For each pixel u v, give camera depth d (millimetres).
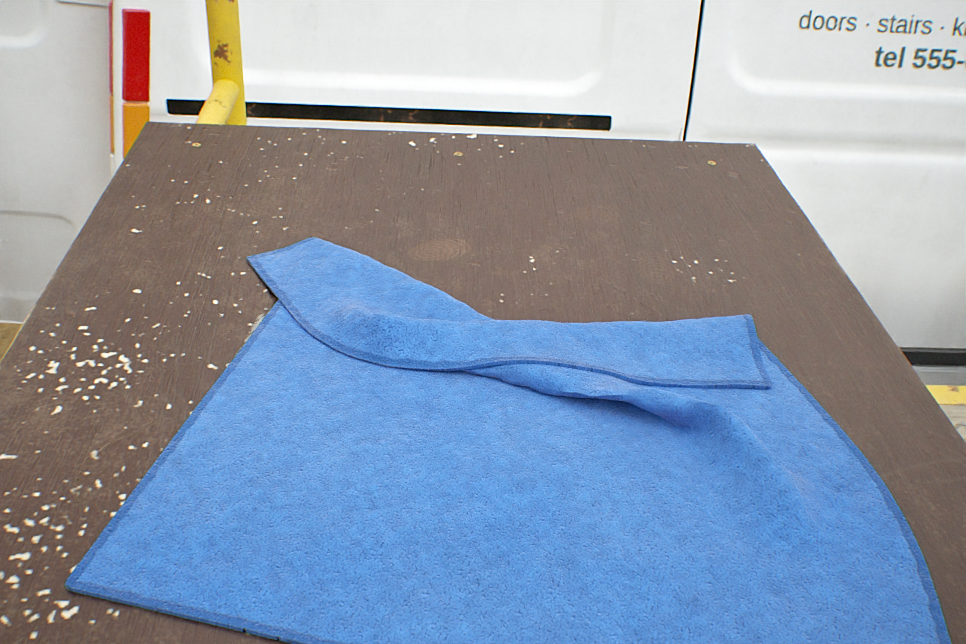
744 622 416
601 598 422
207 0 1440
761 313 628
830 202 1970
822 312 633
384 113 1866
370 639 397
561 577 430
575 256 677
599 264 669
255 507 456
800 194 1960
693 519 465
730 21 1820
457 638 400
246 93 1830
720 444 497
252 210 707
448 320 568
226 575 422
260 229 684
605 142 848
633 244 696
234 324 585
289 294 607
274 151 795
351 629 401
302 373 544
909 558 452
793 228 730
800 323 620
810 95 1878
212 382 537
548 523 457
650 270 666
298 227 690
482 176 777
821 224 1994
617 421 523
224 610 406
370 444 497
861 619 420
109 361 548
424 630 402
